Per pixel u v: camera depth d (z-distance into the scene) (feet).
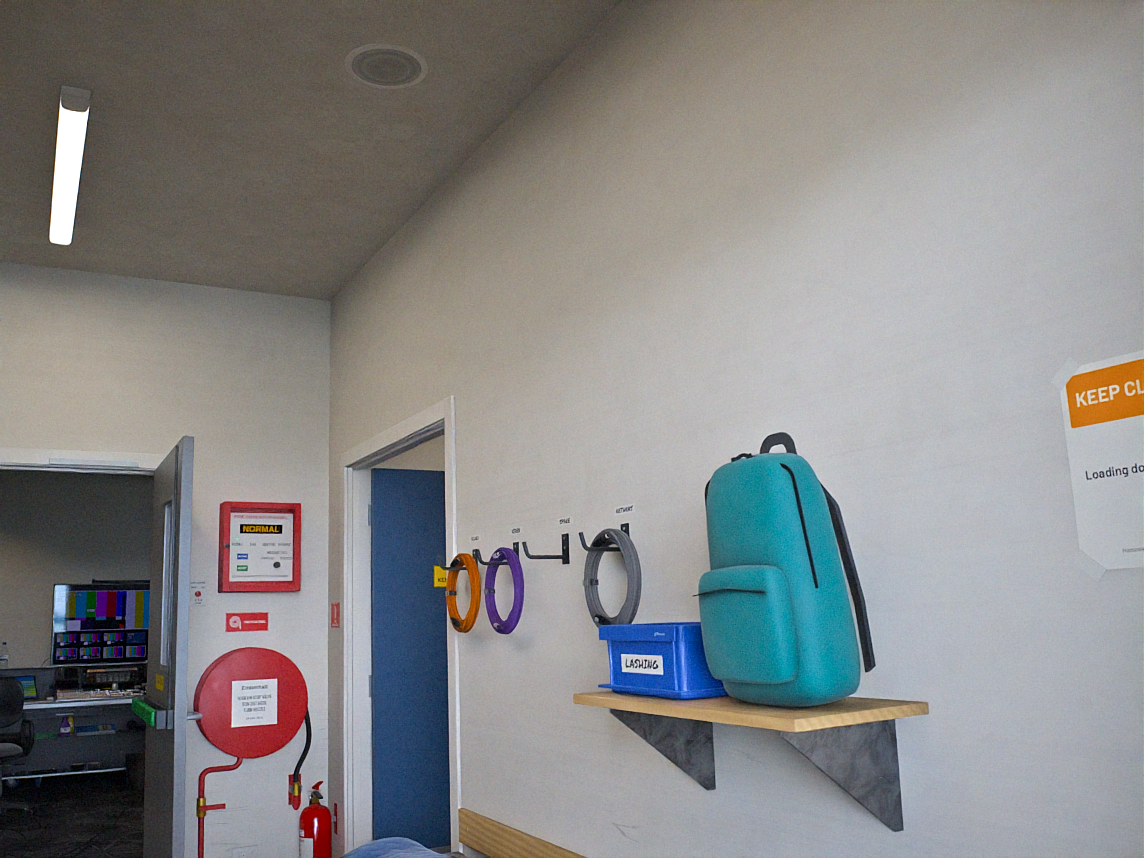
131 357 14.723
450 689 10.865
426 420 12.008
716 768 6.775
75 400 14.220
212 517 14.907
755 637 5.179
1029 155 4.870
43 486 32.847
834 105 6.136
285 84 9.683
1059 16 4.748
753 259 6.762
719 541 5.612
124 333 14.733
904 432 5.496
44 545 32.542
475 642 10.463
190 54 9.069
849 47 6.043
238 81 9.583
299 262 14.639
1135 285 4.346
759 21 6.843
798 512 5.226
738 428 6.799
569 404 8.951
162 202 12.307
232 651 14.534
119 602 28.711
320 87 9.771
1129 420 4.330
